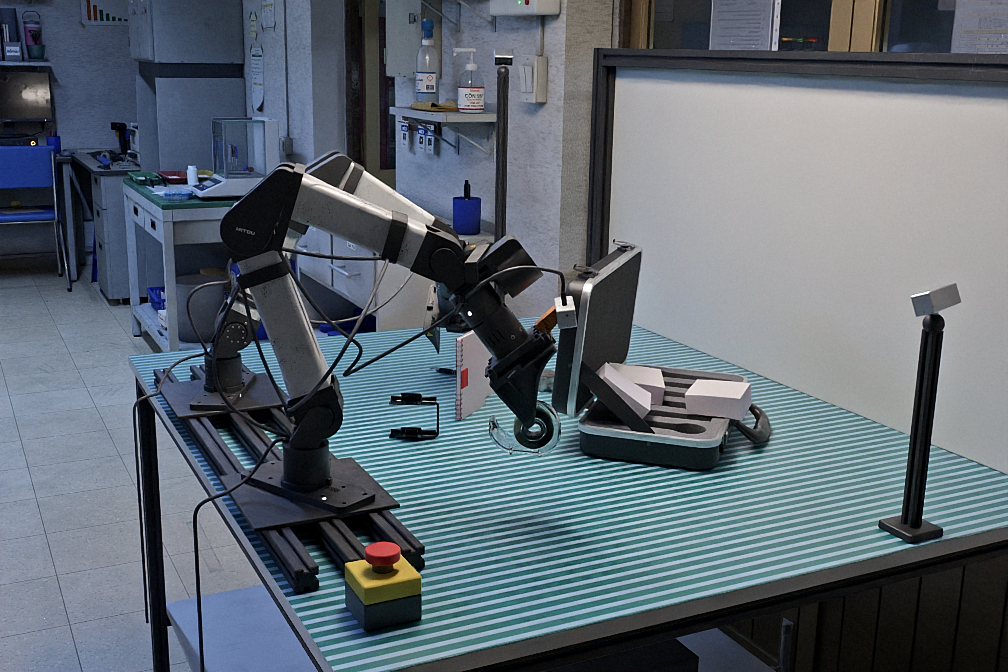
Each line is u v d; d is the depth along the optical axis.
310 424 1.493
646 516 1.579
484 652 1.224
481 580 1.380
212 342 1.987
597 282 1.779
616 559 1.444
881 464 1.798
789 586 1.408
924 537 1.514
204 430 1.820
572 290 1.753
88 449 4.063
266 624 2.401
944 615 2.122
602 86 2.647
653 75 2.520
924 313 1.434
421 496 1.635
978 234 1.770
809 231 2.113
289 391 1.489
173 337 4.739
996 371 1.763
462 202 3.203
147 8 5.388
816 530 1.544
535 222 3.068
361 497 1.507
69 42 7.092
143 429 2.348
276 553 1.415
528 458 1.795
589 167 2.724
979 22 1.938
